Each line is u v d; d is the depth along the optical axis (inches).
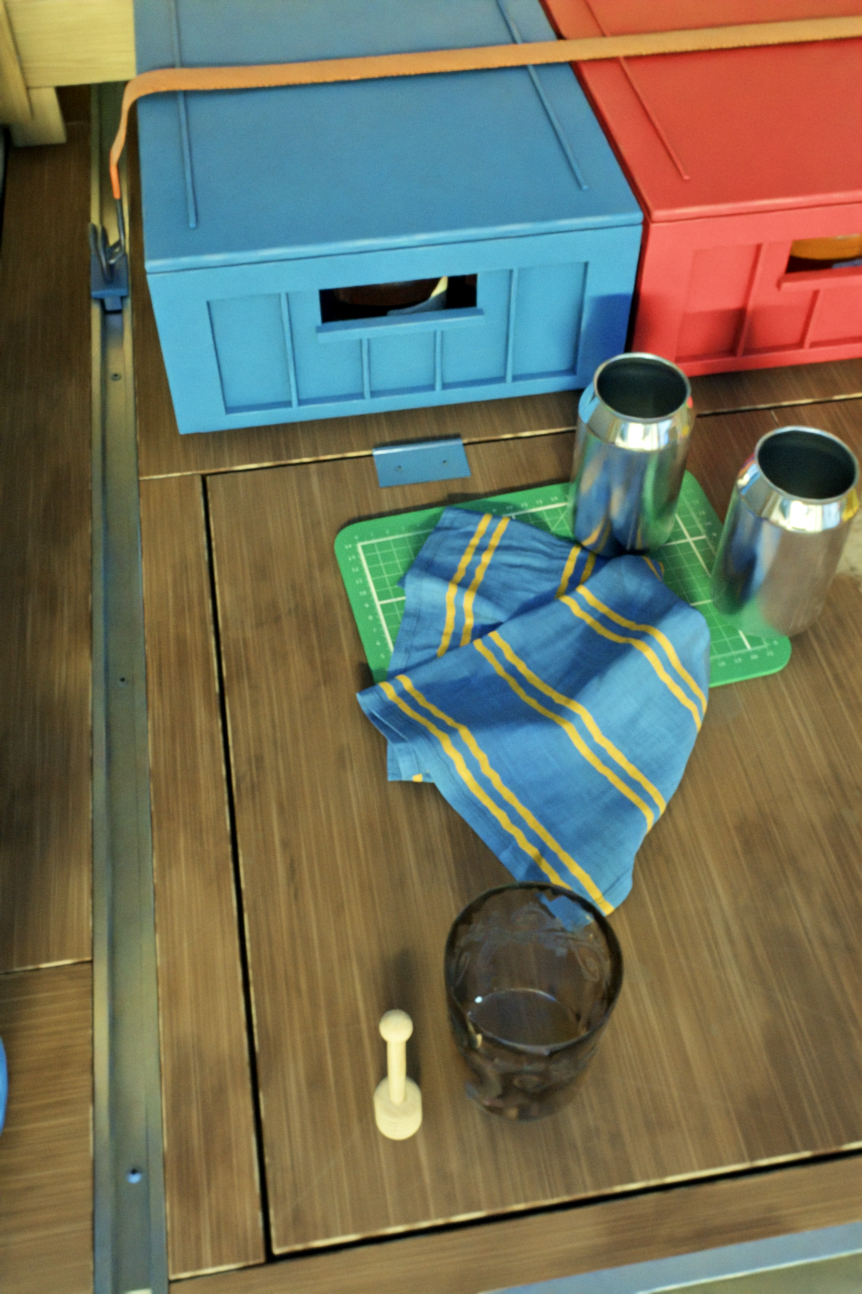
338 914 24.58
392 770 26.58
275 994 23.56
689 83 33.67
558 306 31.88
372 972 23.83
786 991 23.57
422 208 29.95
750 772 26.63
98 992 23.57
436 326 31.33
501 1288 20.41
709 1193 21.31
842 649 28.71
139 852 25.44
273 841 25.61
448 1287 20.41
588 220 29.72
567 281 31.33
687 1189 21.36
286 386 32.38
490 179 30.74
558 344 32.83
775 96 33.23
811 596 27.37
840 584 29.95
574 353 33.15
